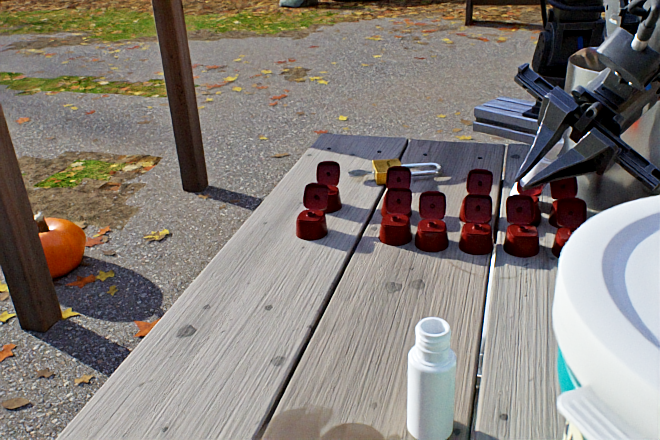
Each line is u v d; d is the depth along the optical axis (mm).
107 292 2116
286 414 483
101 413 495
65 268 2200
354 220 767
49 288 1935
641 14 593
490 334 560
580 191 764
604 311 253
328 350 550
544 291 615
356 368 527
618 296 267
